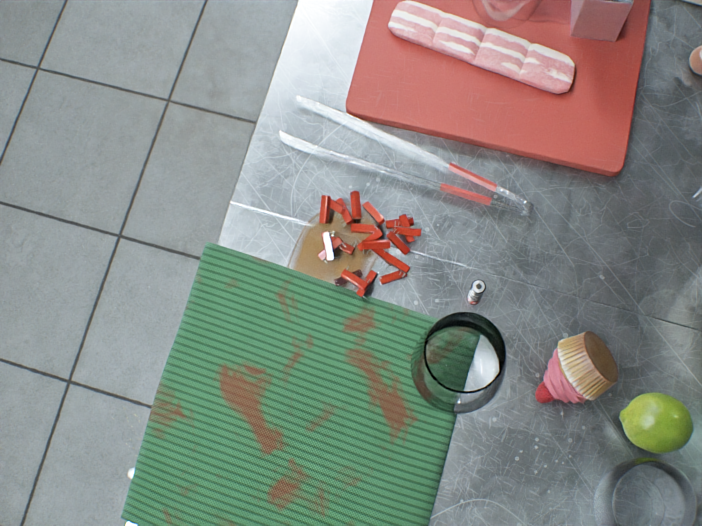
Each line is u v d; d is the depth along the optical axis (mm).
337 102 1047
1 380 1846
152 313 1875
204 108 1985
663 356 967
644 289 986
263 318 982
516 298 986
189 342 979
